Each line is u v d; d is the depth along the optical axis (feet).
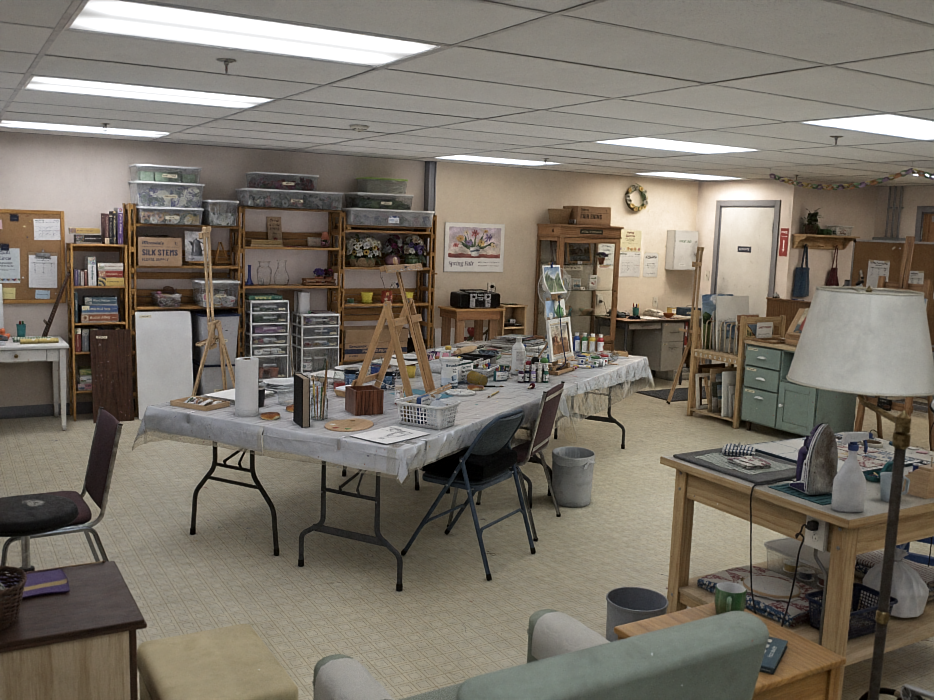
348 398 15.420
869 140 18.603
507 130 19.453
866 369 6.508
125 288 24.677
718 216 34.577
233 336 25.956
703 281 35.445
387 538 16.266
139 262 24.722
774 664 7.703
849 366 6.560
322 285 27.695
